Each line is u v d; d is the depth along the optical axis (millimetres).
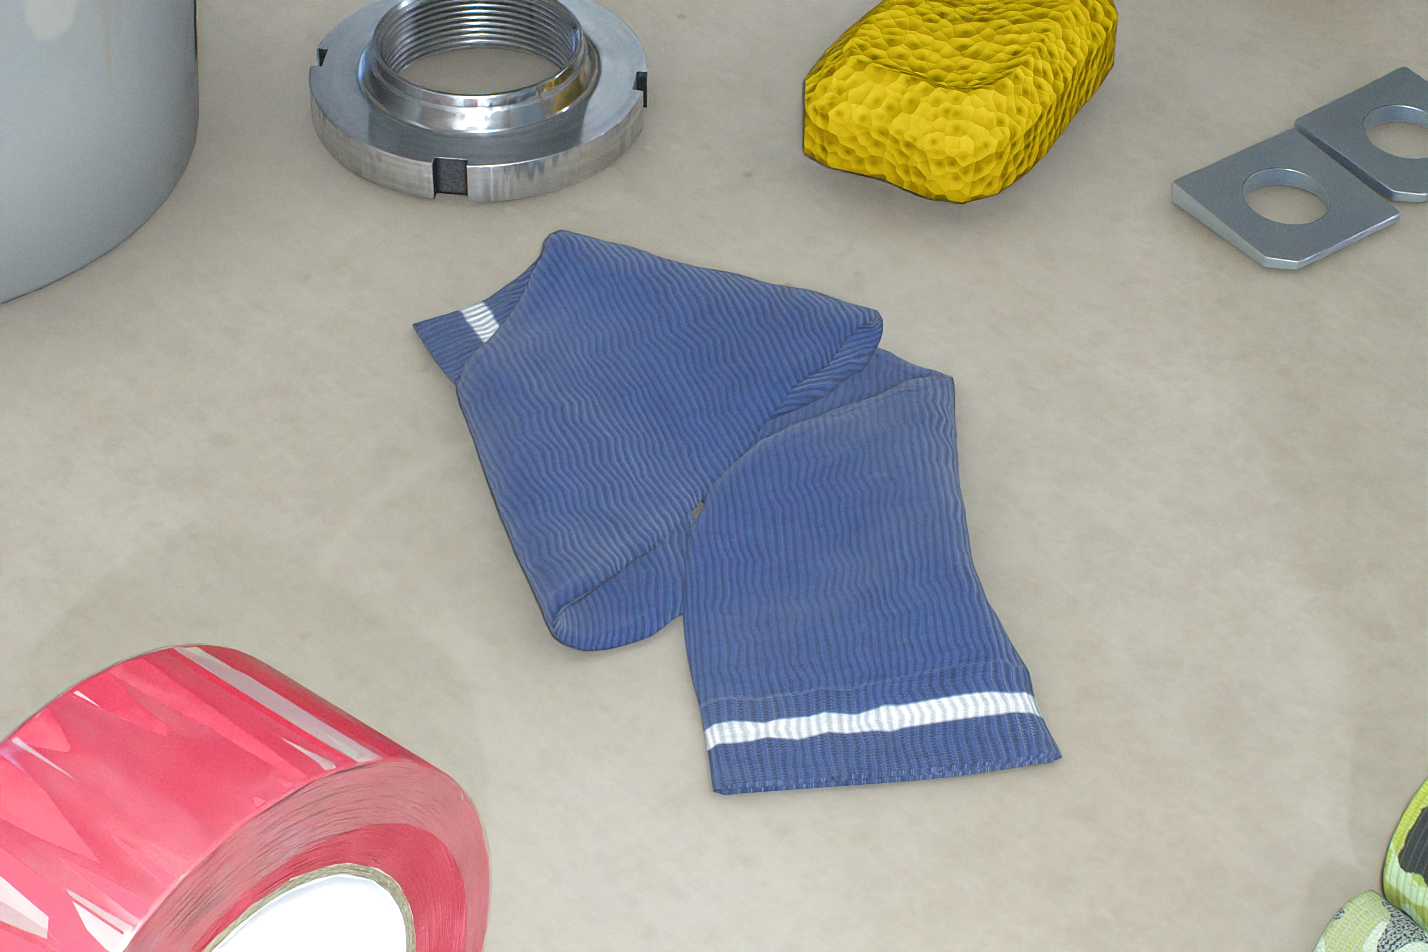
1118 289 931
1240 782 791
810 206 958
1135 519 860
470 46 1011
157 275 932
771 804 784
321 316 919
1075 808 784
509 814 781
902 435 860
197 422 885
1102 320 920
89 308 921
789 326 887
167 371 901
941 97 939
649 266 901
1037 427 886
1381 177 962
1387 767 795
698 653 816
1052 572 844
